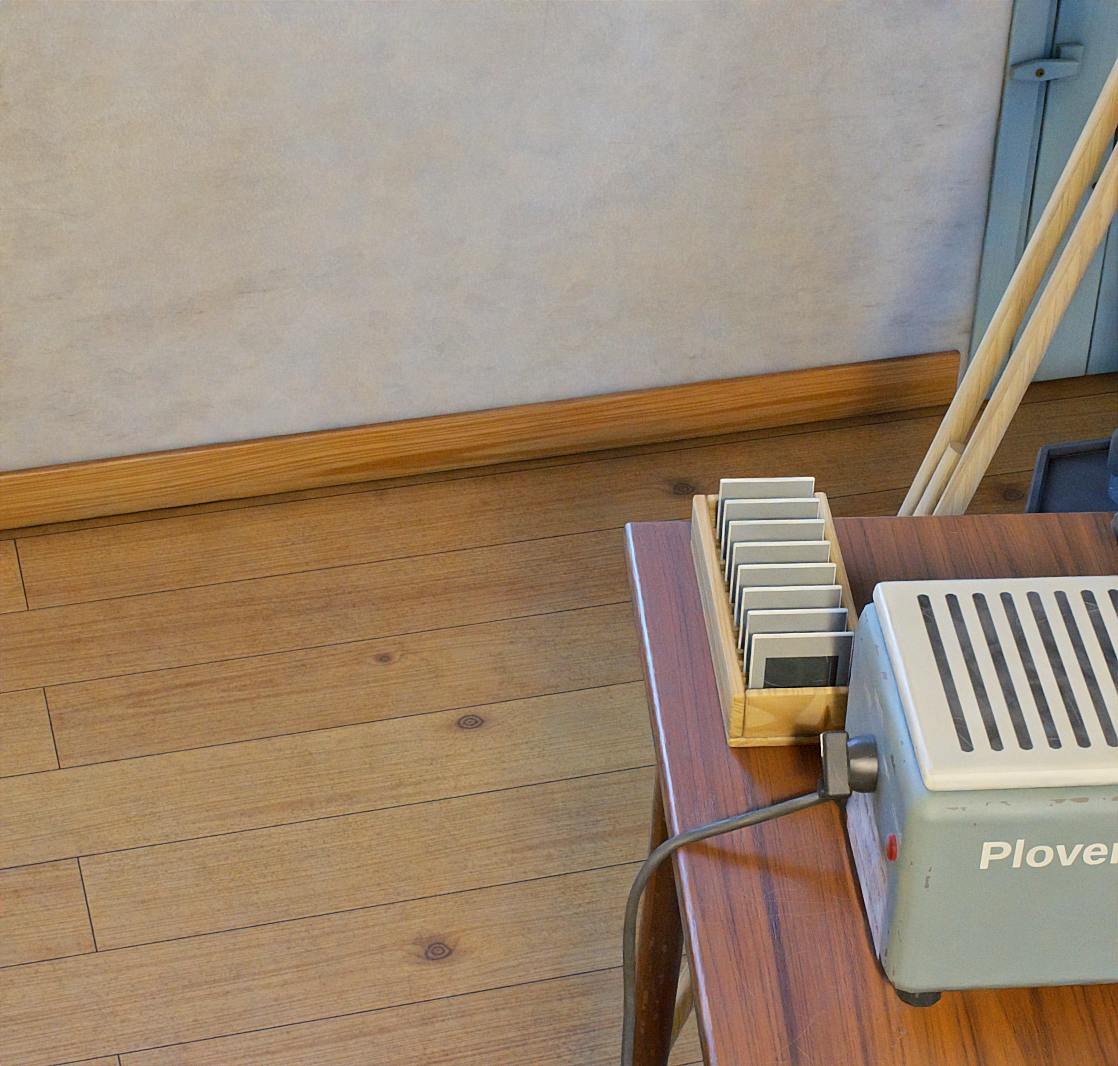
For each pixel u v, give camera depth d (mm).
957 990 1238
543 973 2434
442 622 2825
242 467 2956
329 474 2994
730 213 2957
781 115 2903
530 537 2947
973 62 2931
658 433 3086
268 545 2917
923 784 1180
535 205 2883
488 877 2529
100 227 2755
